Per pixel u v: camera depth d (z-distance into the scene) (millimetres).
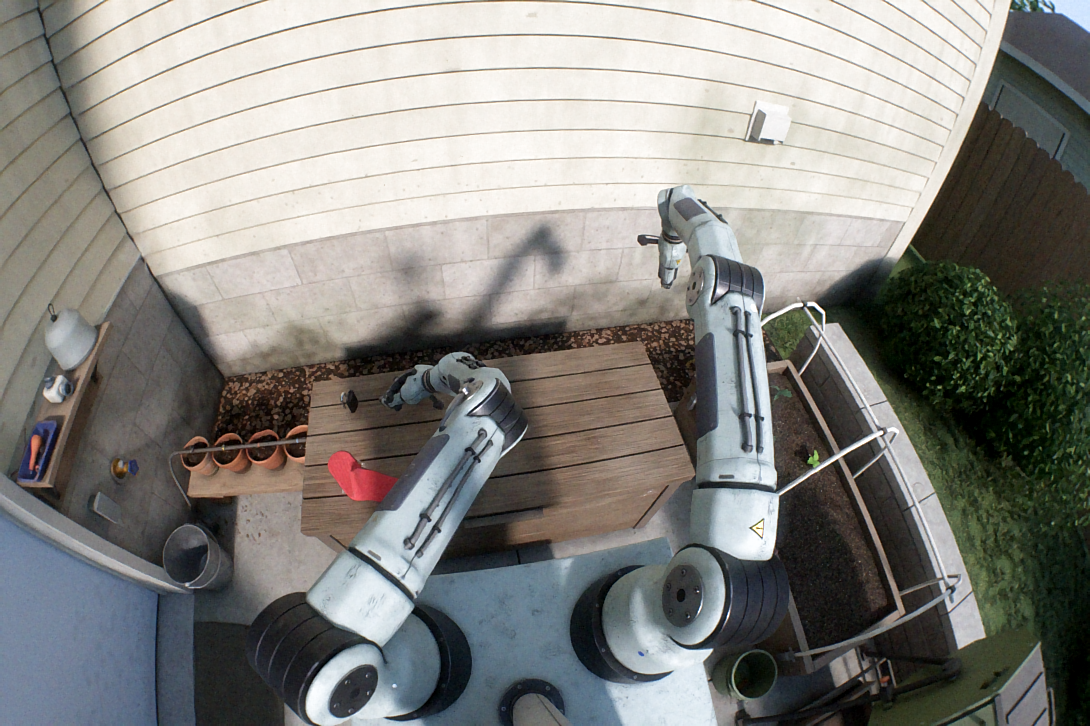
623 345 1502
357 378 1399
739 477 415
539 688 487
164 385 1514
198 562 1435
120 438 1180
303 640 329
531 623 550
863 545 1284
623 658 458
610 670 471
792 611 1139
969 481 1642
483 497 1163
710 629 350
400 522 452
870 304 2518
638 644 431
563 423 1309
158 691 1069
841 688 991
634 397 1369
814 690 1166
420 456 542
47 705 502
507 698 478
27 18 416
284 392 2014
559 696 480
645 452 1261
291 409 1952
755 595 358
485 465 557
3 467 599
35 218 744
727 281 531
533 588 581
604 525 1515
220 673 1185
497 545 1481
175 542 1323
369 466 1209
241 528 1577
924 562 1061
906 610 1108
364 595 382
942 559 1022
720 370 488
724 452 440
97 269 1090
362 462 1216
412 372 1043
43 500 741
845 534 1317
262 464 1466
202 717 1051
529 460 1234
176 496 1476
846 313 2456
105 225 1123
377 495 1151
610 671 472
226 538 1541
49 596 727
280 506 1655
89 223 1025
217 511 1611
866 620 1104
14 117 541
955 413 1923
